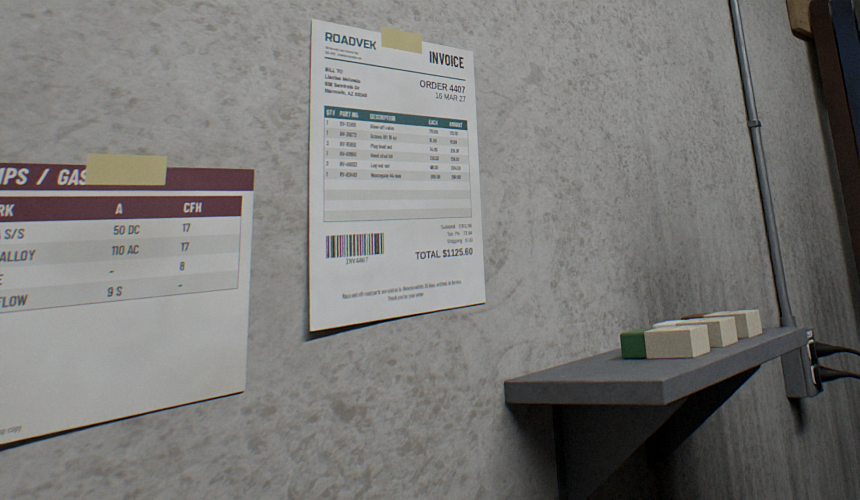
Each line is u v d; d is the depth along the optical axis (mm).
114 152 563
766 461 1206
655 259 1103
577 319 931
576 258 960
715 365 786
